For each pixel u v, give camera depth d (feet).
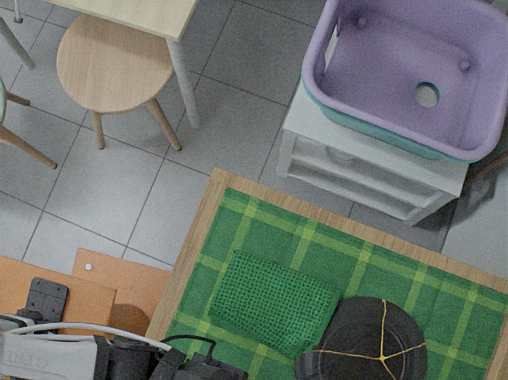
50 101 6.710
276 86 6.727
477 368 3.252
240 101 6.693
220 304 3.266
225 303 3.274
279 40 6.841
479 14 4.509
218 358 3.282
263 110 6.671
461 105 4.924
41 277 3.588
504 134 5.303
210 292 3.356
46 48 6.846
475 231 5.178
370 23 5.077
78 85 5.178
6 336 2.210
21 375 2.207
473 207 5.523
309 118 5.006
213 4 6.940
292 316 3.264
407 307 3.332
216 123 6.643
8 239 6.390
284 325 3.254
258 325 3.273
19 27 6.910
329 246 3.405
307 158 5.649
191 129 6.631
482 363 3.258
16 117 6.675
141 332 5.555
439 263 3.384
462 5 4.506
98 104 5.141
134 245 6.377
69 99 6.712
